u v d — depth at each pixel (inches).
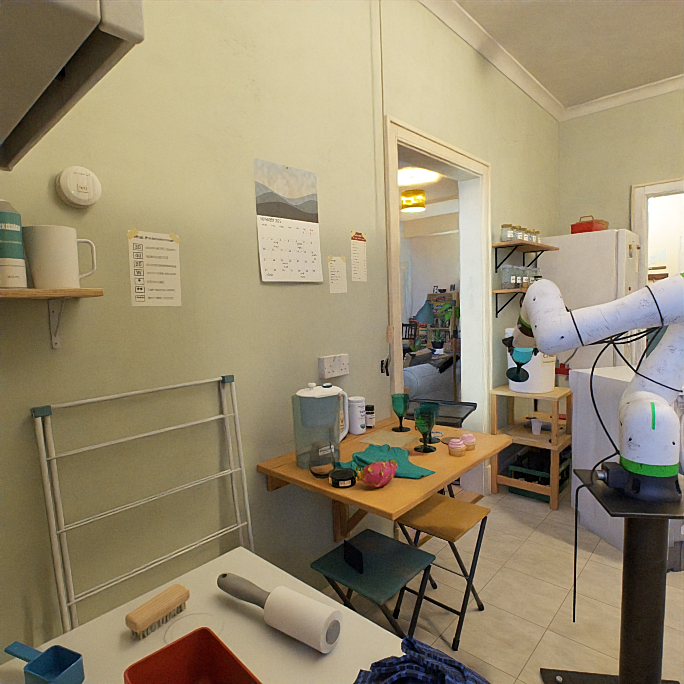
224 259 57.07
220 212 56.39
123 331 48.14
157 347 51.00
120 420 48.23
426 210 302.67
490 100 111.84
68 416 44.46
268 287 62.42
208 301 55.60
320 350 70.42
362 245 77.02
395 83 82.42
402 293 347.08
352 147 74.28
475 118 106.19
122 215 47.62
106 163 46.23
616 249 122.95
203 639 21.18
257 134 60.11
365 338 78.54
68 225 43.86
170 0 50.51
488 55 109.06
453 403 111.92
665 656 62.04
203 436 55.74
